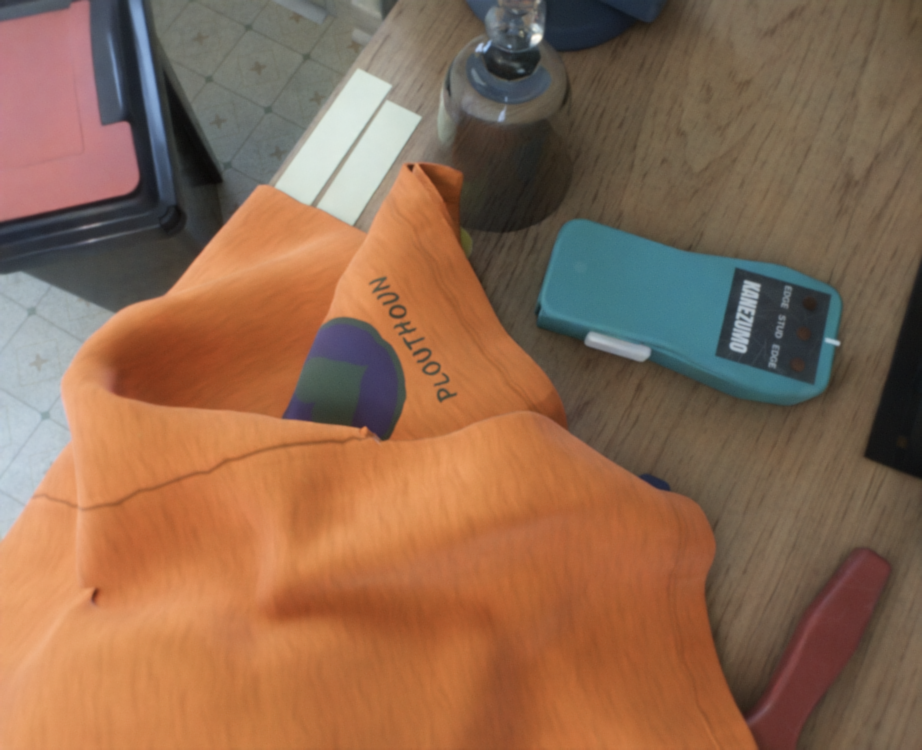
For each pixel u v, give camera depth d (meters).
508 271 0.375
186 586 0.287
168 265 1.036
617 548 0.301
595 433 0.353
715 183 0.389
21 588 0.311
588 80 0.405
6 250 0.866
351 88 0.402
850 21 0.417
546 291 0.342
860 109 0.401
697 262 0.347
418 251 0.329
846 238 0.381
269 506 0.289
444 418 0.310
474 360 0.326
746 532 0.341
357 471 0.300
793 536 0.341
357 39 1.459
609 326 0.338
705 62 0.409
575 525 0.292
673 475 0.348
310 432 0.297
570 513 0.287
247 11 1.485
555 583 0.302
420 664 0.286
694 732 0.299
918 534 0.341
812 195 0.387
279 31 1.473
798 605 0.332
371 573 0.283
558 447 0.294
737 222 0.383
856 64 0.409
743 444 0.352
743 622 0.330
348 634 0.281
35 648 0.274
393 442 0.300
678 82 0.405
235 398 0.338
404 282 0.325
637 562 0.306
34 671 0.256
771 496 0.345
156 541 0.295
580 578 0.306
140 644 0.254
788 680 0.311
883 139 0.396
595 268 0.345
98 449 0.287
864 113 0.401
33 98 0.855
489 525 0.280
